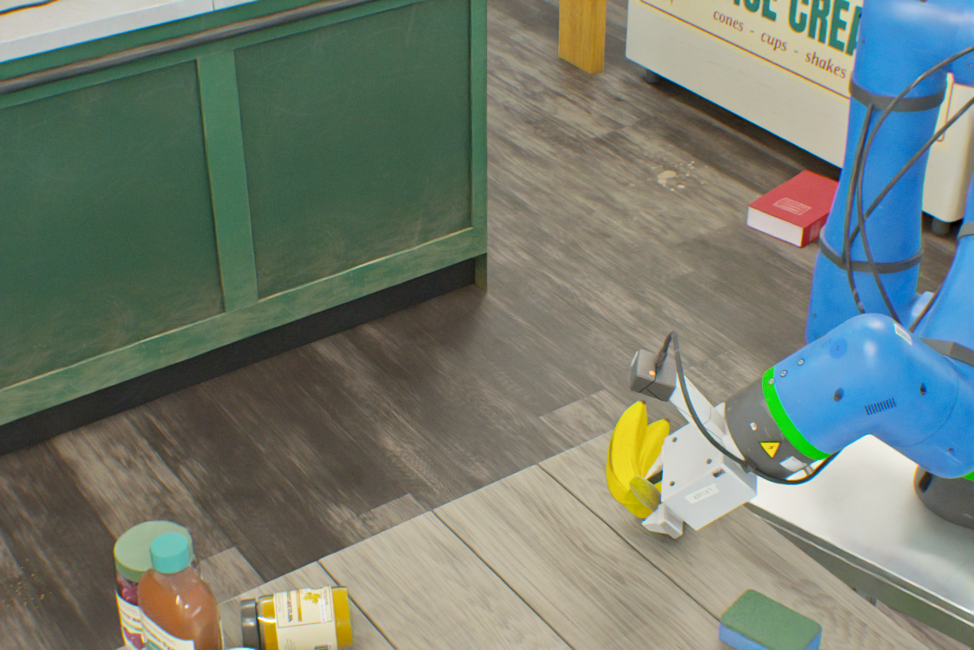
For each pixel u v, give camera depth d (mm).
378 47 3188
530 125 4450
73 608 2791
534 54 4881
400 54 3229
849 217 1675
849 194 1680
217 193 3116
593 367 3419
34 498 3054
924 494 1922
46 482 3096
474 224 3563
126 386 3269
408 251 3483
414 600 1737
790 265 3779
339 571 1779
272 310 3336
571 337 3520
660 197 4078
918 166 1764
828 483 1962
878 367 1428
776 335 3520
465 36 3306
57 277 3002
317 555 2905
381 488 3070
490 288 3702
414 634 1692
